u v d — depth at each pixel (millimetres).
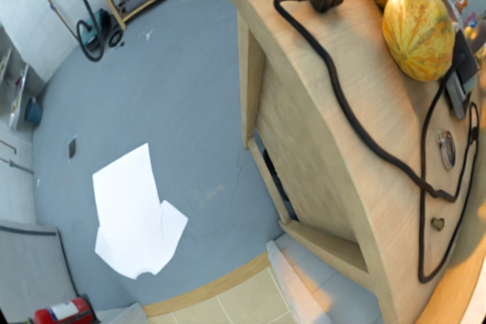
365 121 134
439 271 81
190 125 1065
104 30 1226
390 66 152
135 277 789
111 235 853
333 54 152
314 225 481
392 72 150
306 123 166
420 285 83
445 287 59
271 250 735
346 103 130
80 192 920
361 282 198
